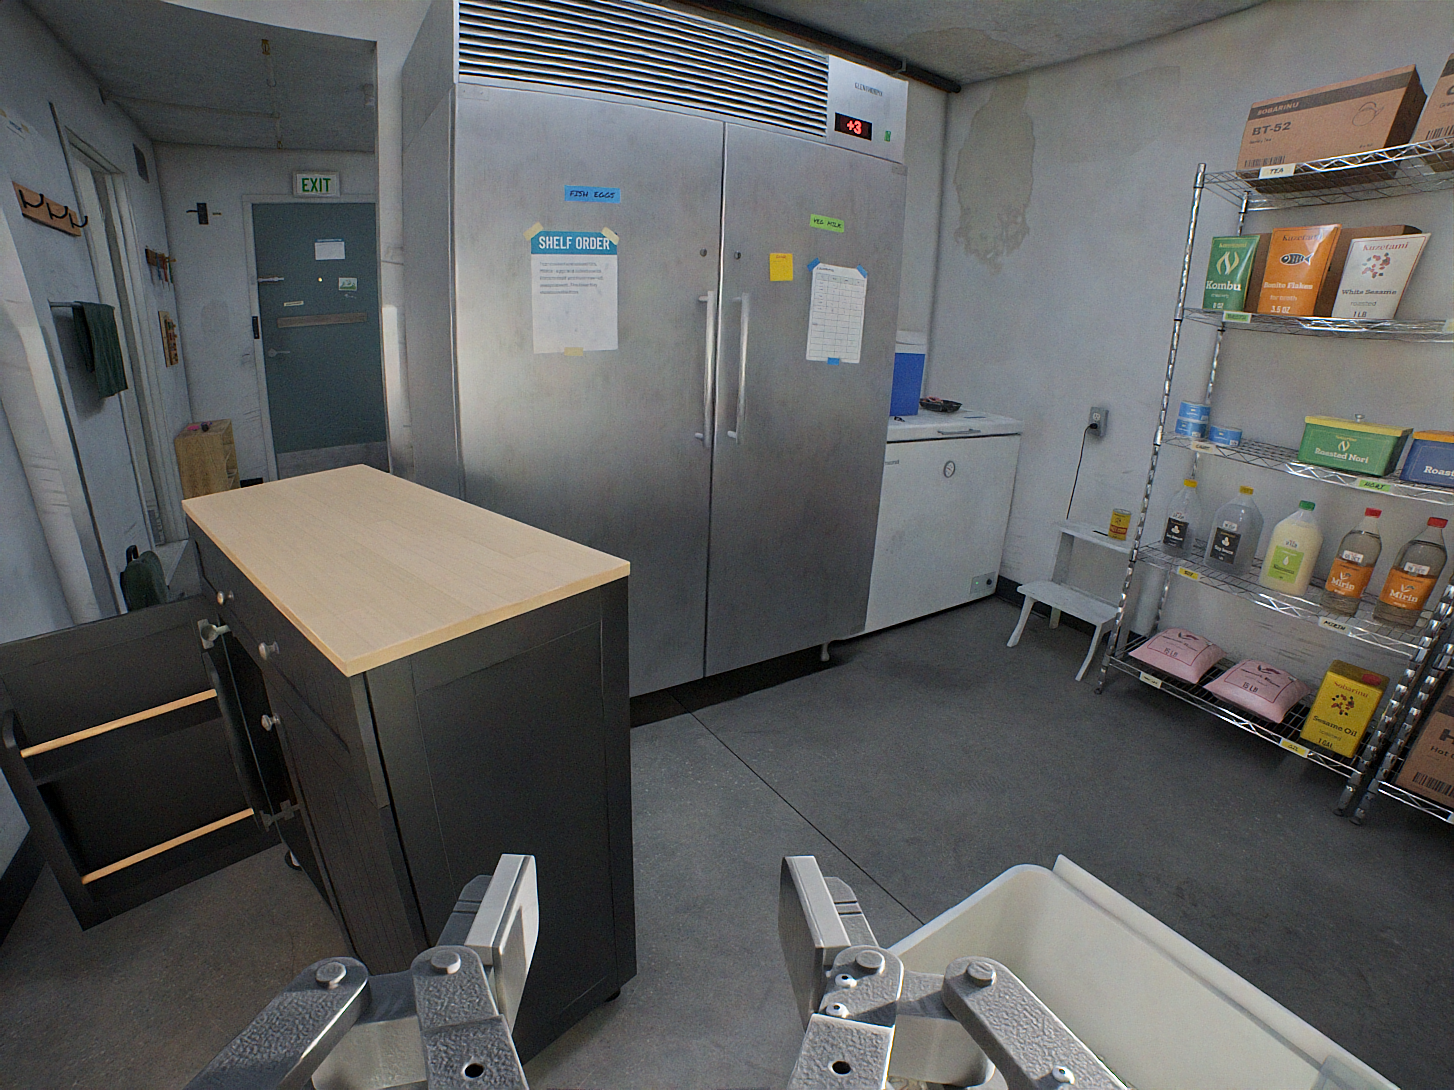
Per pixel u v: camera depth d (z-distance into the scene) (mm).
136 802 1165
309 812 1006
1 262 1464
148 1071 989
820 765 1988
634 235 1579
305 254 4307
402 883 742
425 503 1136
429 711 722
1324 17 1737
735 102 1612
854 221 1898
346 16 1674
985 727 2178
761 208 1730
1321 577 1988
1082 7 1957
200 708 1193
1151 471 2077
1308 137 1552
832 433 2109
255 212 4035
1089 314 2588
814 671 2518
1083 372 2669
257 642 931
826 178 1801
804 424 2039
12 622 1438
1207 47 1978
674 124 1529
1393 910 1375
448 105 1315
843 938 117
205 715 1174
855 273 1960
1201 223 2119
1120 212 2367
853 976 105
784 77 1652
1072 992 656
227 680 1261
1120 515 2466
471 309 1441
